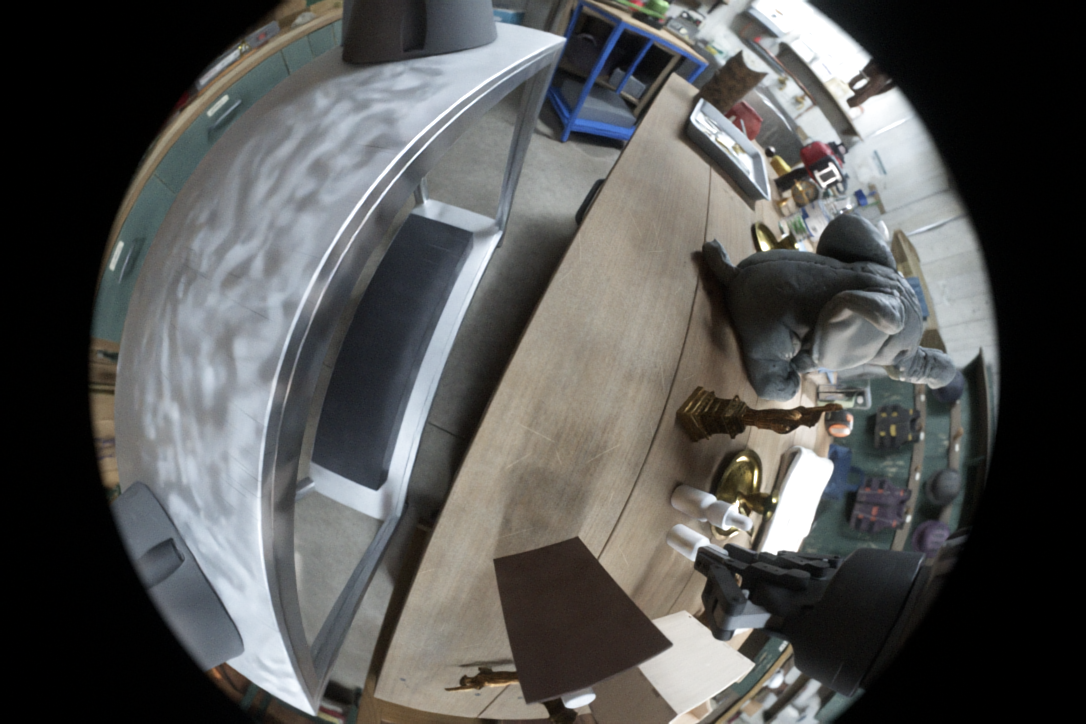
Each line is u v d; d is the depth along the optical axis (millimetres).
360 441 597
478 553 159
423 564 147
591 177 1176
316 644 145
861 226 94
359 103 117
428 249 688
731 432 171
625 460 196
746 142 336
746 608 68
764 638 689
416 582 143
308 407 146
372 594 719
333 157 113
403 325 656
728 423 170
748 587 91
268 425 99
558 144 1147
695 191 261
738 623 62
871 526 483
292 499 130
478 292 969
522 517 171
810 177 297
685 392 218
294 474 133
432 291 685
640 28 370
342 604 265
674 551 206
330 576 672
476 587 155
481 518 163
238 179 80
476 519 162
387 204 155
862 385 938
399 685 111
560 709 117
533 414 179
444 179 959
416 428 736
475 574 156
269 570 83
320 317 134
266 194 95
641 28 369
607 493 190
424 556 149
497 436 171
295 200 105
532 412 179
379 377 628
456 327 804
